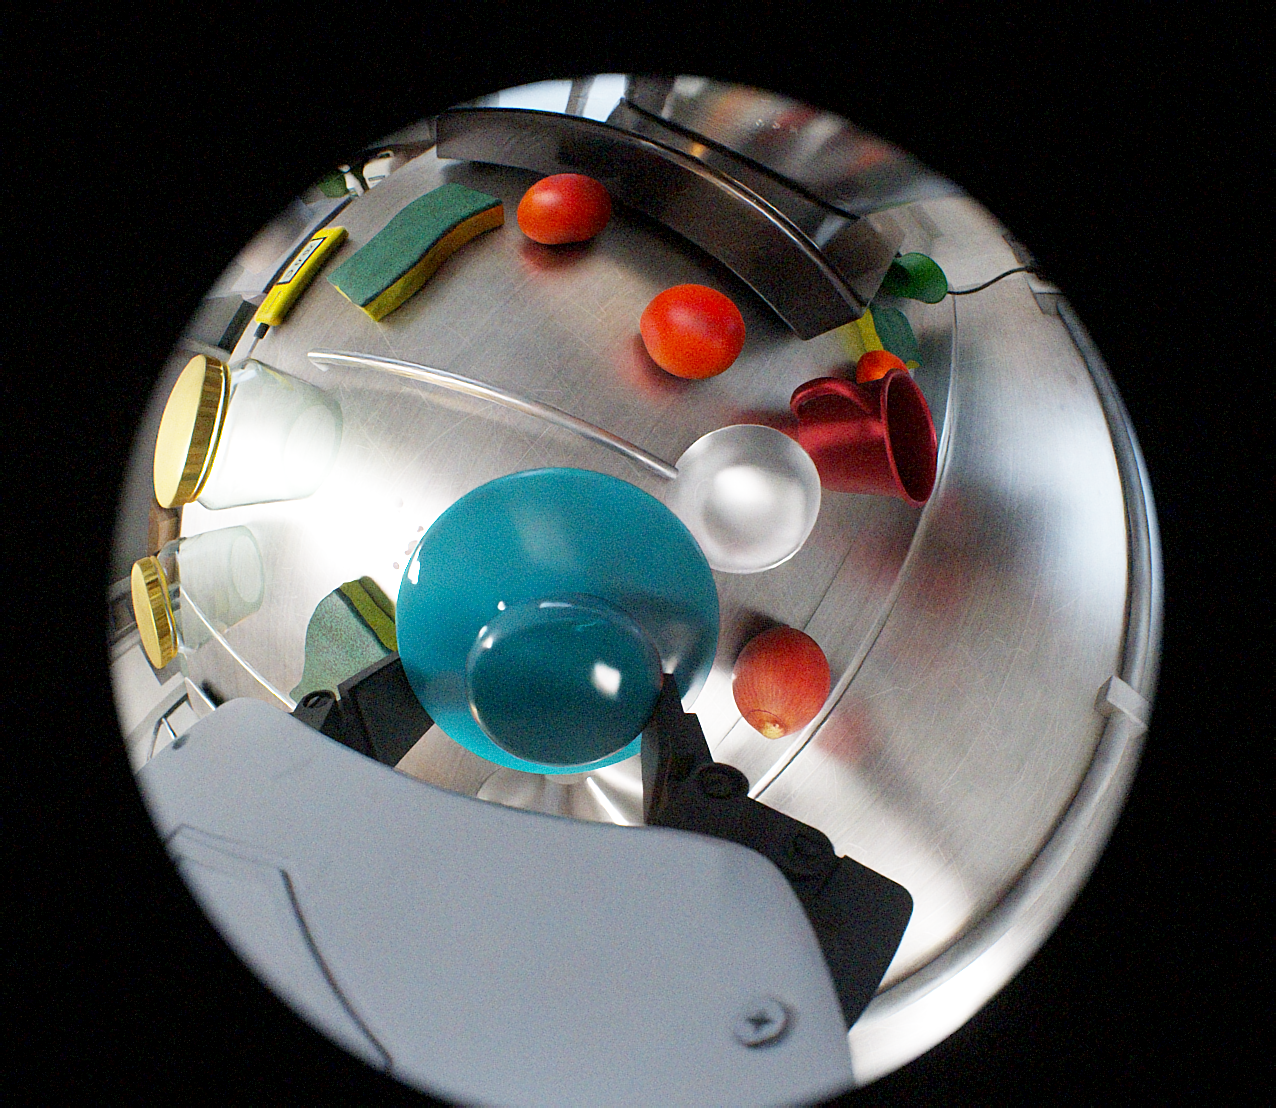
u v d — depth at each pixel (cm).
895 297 14.3
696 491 16.8
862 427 11.9
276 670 11.9
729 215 6.5
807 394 12.6
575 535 7.5
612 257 10.4
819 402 14.8
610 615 6.2
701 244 9.8
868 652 18.2
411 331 9.2
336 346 7.4
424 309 8.8
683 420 15.4
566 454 14.5
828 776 16.0
